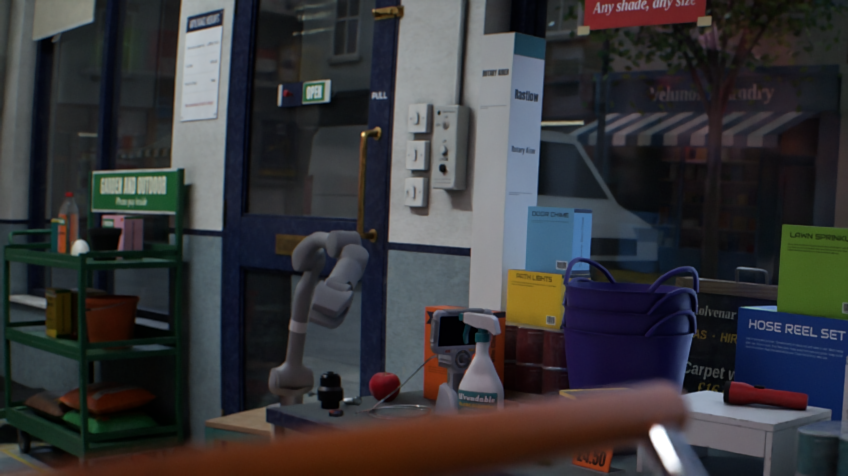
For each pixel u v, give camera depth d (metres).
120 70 4.825
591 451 0.523
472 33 3.133
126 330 4.072
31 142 5.374
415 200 3.298
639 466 2.240
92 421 4.003
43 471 0.318
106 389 4.076
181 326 4.163
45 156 5.418
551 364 2.883
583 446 0.513
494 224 3.053
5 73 5.372
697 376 3.756
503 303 3.075
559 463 2.277
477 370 2.475
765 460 2.090
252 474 0.372
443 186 3.182
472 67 3.143
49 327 4.310
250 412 3.020
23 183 5.388
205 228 4.078
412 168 3.295
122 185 4.380
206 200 4.061
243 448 0.376
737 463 2.383
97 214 4.879
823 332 2.413
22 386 5.406
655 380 2.534
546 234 2.917
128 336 4.090
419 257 3.340
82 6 4.800
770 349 2.502
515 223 3.069
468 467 0.457
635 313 2.481
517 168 3.044
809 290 2.442
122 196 4.385
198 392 4.204
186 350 4.236
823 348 2.416
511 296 3.009
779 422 2.095
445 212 3.256
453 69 3.190
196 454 0.361
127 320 4.065
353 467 0.407
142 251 3.979
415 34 3.278
